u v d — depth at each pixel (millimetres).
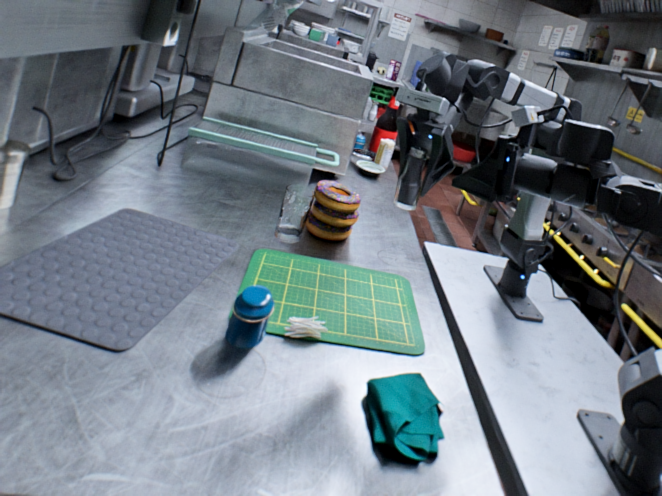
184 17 1101
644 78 2592
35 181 815
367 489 459
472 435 567
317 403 541
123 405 464
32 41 581
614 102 3284
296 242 895
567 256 3300
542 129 990
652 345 2390
